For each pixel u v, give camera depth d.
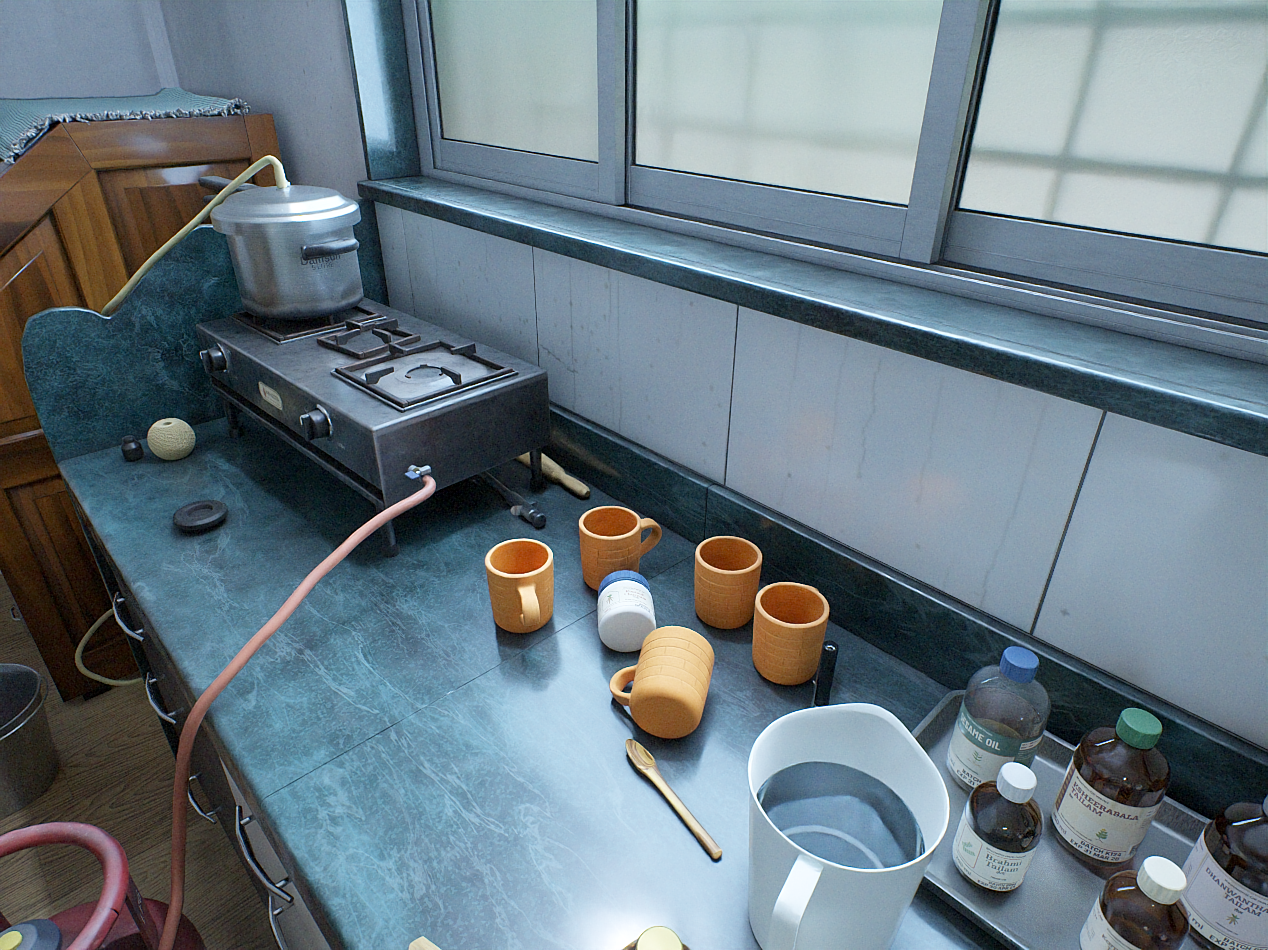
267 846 1.066
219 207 1.303
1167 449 0.690
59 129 1.533
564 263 1.234
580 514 1.268
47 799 1.723
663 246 1.108
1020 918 0.683
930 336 0.791
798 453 1.007
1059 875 0.719
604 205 1.286
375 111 1.564
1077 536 0.775
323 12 1.539
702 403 1.107
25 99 2.033
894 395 0.875
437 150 1.614
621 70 1.191
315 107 1.700
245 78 1.929
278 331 1.376
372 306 1.516
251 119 1.756
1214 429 0.635
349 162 1.667
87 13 2.118
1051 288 0.868
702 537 1.177
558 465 1.358
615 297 1.171
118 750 1.844
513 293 1.370
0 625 2.233
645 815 0.773
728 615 1.000
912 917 0.684
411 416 1.074
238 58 1.920
